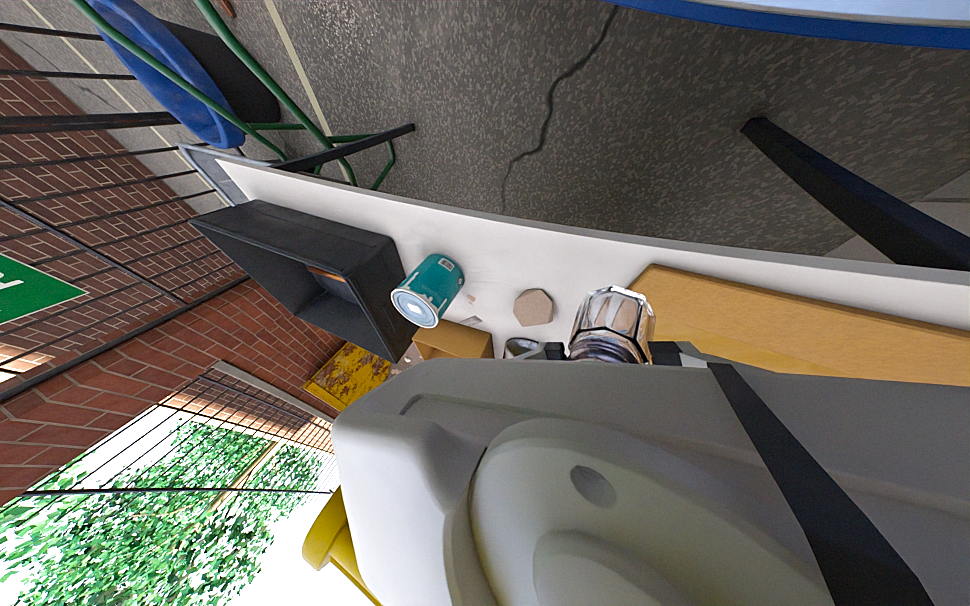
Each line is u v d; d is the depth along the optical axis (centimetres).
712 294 26.1
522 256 35.0
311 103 121.2
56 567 700.8
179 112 124.5
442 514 5.1
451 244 40.3
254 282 182.9
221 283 183.5
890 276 21.7
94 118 123.2
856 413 5.5
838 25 44.3
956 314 22.0
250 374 198.1
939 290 21.3
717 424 5.6
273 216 53.9
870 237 32.5
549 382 8.4
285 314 202.0
